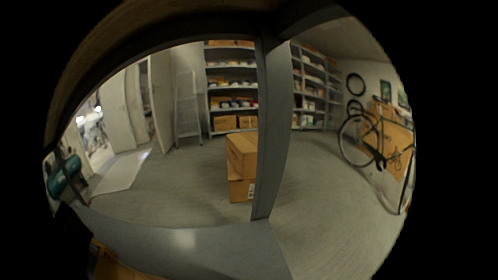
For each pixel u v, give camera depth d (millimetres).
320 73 1636
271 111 198
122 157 1549
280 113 202
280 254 236
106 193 667
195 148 1612
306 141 1617
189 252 263
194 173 1054
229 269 214
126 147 1838
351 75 1078
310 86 2089
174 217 606
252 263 226
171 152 1555
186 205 705
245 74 1885
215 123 1833
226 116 1811
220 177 981
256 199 336
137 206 639
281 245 407
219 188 857
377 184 398
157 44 105
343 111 1995
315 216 502
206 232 342
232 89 1827
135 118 1879
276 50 136
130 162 1326
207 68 1376
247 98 1940
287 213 583
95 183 783
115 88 1155
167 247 265
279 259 220
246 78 1930
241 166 564
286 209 612
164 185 896
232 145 667
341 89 1762
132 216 542
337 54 1063
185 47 1389
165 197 765
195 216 625
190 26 99
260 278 173
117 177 957
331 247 272
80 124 2495
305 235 415
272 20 91
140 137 2116
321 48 1252
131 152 1767
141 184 893
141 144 2174
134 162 1317
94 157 1931
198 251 270
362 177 611
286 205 641
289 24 68
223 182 919
